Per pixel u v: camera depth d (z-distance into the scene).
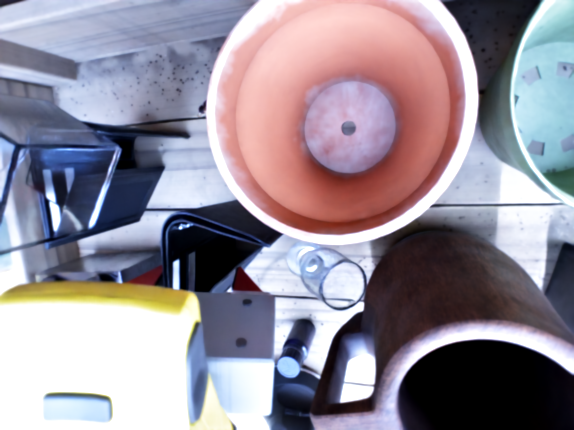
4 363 0.095
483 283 0.181
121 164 0.360
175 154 0.368
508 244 0.297
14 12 0.272
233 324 0.188
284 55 0.229
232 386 0.171
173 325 0.098
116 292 0.103
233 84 0.215
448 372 0.266
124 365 0.096
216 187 0.363
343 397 0.368
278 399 0.341
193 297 0.111
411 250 0.242
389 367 0.166
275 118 0.267
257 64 0.221
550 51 0.262
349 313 0.349
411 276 0.216
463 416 0.214
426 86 0.210
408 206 0.191
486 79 0.279
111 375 0.096
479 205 0.302
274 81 0.244
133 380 0.097
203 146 0.358
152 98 0.363
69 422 0.097
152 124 0.370
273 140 0.264
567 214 0.281
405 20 0.192
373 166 0.308
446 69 0.187
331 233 0.201
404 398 0.208
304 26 0.210
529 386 0.203
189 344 0.104
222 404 0.176
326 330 0.359
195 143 0.360
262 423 0.403
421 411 0.210
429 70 0.197
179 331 0.098
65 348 0.095
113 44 0.337
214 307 0.201
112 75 0.371
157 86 0.359
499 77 0.218
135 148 0.381
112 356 0.096
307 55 0.243
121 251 0.412
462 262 0.206
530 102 0.272
